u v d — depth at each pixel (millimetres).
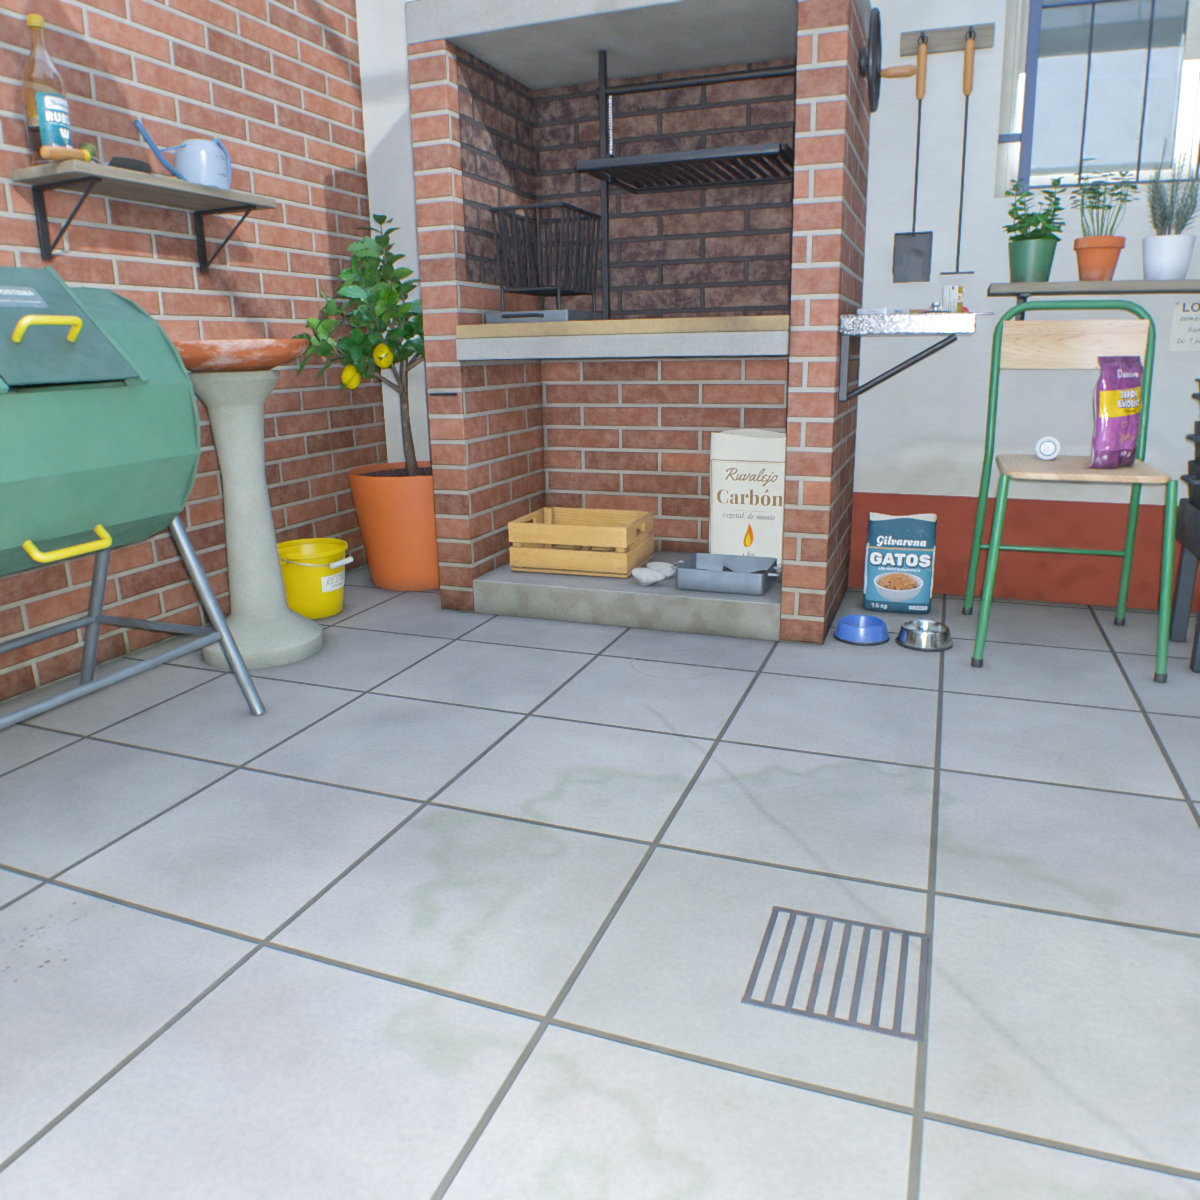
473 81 2339
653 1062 934
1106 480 1911
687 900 1216
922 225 2470
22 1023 991
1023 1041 946
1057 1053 927
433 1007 1020
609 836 1383
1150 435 2400
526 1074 921
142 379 1519
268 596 2212
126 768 1634
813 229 2010
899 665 2101
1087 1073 898
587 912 1194
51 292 1498
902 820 1410
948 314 1992
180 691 2016
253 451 2132
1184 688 1919
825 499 2155
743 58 2392
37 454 1380
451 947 1126
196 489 2445
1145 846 1313
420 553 2801
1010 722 1768
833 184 1971
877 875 1263
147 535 1786
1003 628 2361
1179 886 1211
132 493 1596
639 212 2641
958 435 2577
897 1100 876
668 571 2525
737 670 2090
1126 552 2294
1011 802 1456
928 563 2455
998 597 2649
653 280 2678
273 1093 897
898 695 1920
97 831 1412
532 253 2630
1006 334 2265
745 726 1778
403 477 2701
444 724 1815
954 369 2536
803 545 2203
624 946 1123
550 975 1072
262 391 2095
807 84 1936
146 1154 823
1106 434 1963
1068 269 2370
